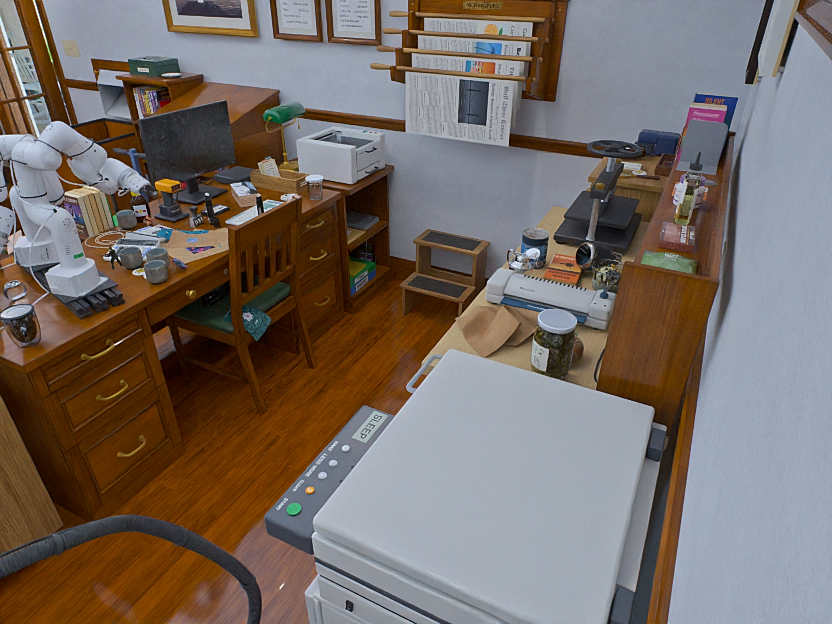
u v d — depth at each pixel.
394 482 0.992
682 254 1.315
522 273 1.775
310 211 2.752
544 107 2.833
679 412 1.514
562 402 1.177
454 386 1.219
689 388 1.184
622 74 2.606
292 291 2.708
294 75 3.406
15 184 1.828
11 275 2.145
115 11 3.809
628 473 1.013
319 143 3.008
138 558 1.978
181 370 2.896
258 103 3.341
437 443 1.074
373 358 2.995
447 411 1.151
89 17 3.942
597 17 2.545
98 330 1.863
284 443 2.460
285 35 3.270
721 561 0.541
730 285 1.118
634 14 2.475
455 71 2.688
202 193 2.873
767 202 0.907
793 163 0.755
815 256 0.500
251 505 2.176
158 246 2.330
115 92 4.247
